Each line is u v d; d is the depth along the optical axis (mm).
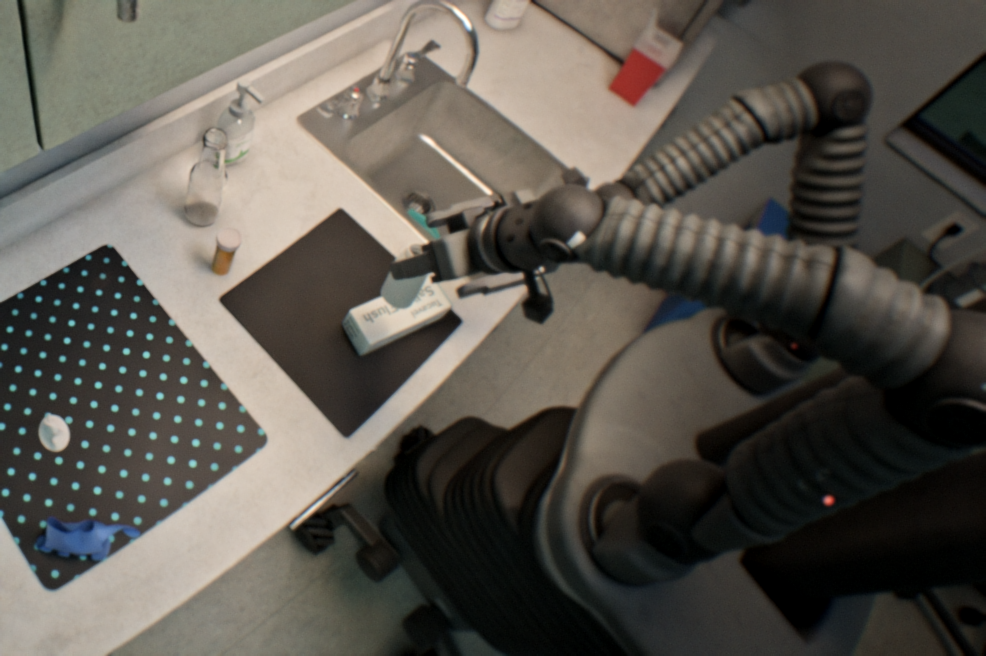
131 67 399
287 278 940
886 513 359
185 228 1012
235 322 900
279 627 1299
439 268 591
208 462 767
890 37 962
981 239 884
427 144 1328
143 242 997
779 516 327
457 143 1273
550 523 569
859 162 462
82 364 864
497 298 896
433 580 1081
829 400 304
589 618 642
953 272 956
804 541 431
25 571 685
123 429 801
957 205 919
